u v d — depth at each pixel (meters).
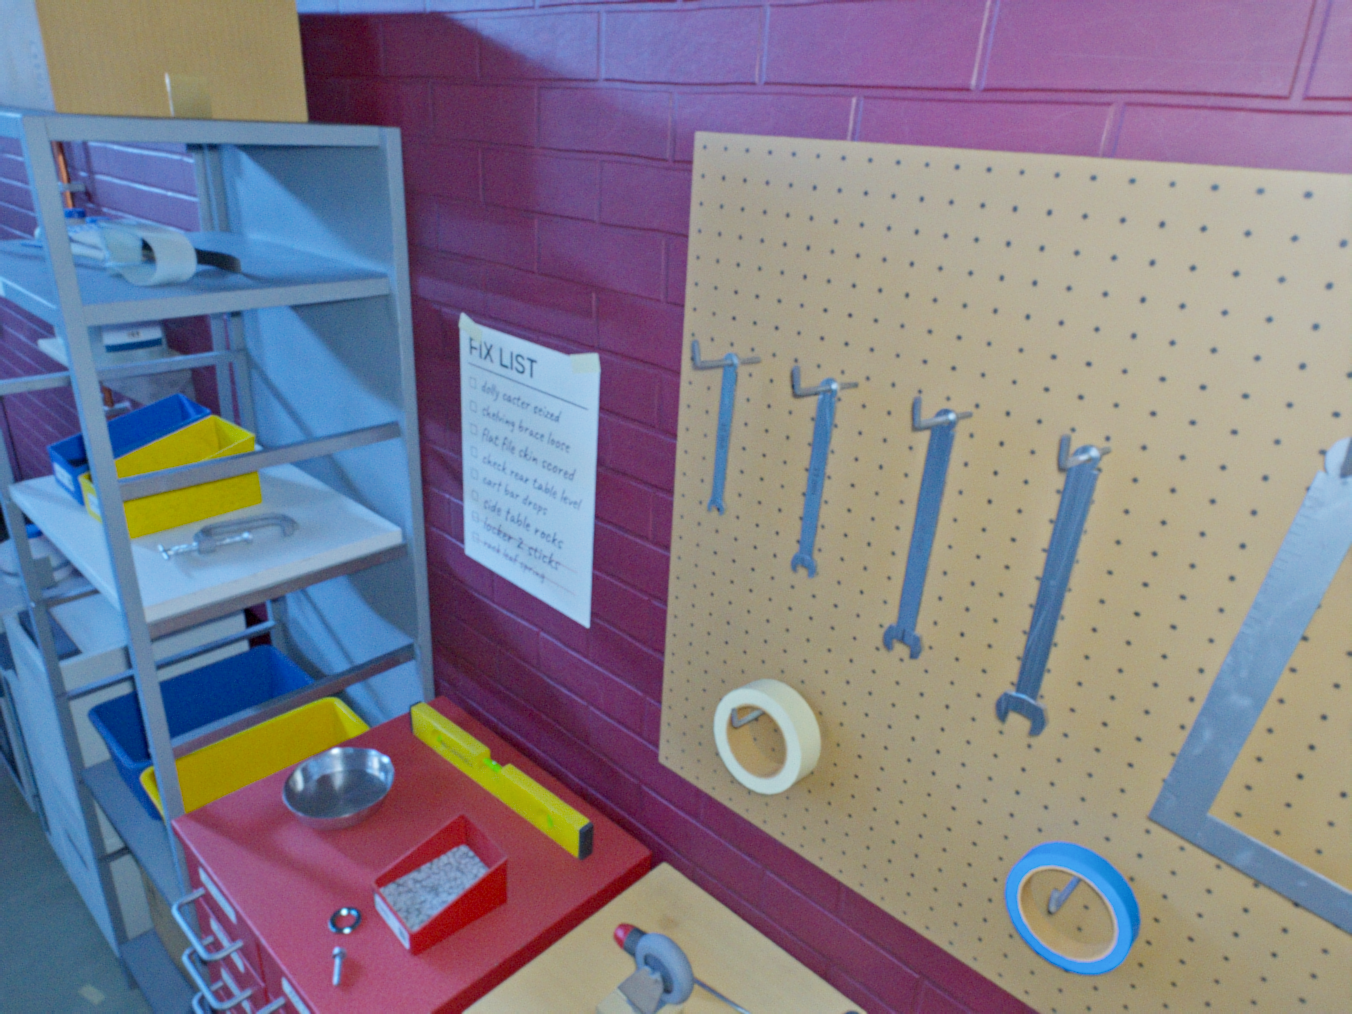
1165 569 0.674
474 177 1.152
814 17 0.780
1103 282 0.653
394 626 1.627
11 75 1.146
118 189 2.024
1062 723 0.763
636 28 0.914
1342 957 0.659
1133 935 0.732
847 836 0.966
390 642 1.655
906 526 0.818
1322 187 0.554
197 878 1.263
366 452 1.531
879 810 0.926
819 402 0.794
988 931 0.871
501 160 1.108
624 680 1.206
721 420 0.877
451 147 1.169
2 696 2.259
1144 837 0.739
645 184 0.959
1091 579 0.714
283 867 1.202
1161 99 0.621
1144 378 0.650
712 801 1.145
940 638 0.824
